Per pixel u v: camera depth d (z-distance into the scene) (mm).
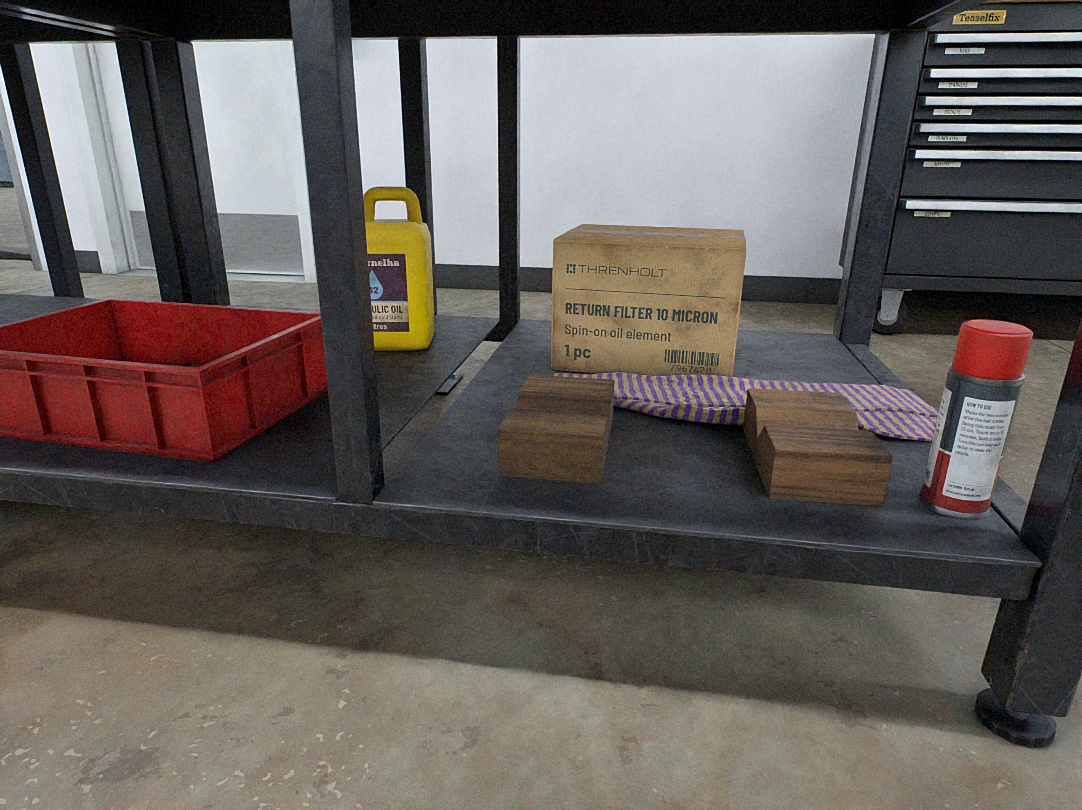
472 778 668
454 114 2689
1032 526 677
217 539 1064
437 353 1285
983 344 676
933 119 2002
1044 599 659
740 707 756
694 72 2507
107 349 1133
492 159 2724
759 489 789
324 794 650
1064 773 681
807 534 698
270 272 3148
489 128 2686
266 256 3123
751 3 1251
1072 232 2041
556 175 2705
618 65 2539
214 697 762
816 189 2574
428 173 1546
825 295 2693
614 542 724
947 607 925
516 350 1309
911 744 712
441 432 934
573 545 733
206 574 978
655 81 2537
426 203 1549
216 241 1591
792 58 2443
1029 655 681
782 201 2606
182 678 789
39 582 957
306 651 833
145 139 1497
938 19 1121
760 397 899
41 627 868
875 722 739
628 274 1110
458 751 698
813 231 2625
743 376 1175
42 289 2816
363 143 2783
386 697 765
